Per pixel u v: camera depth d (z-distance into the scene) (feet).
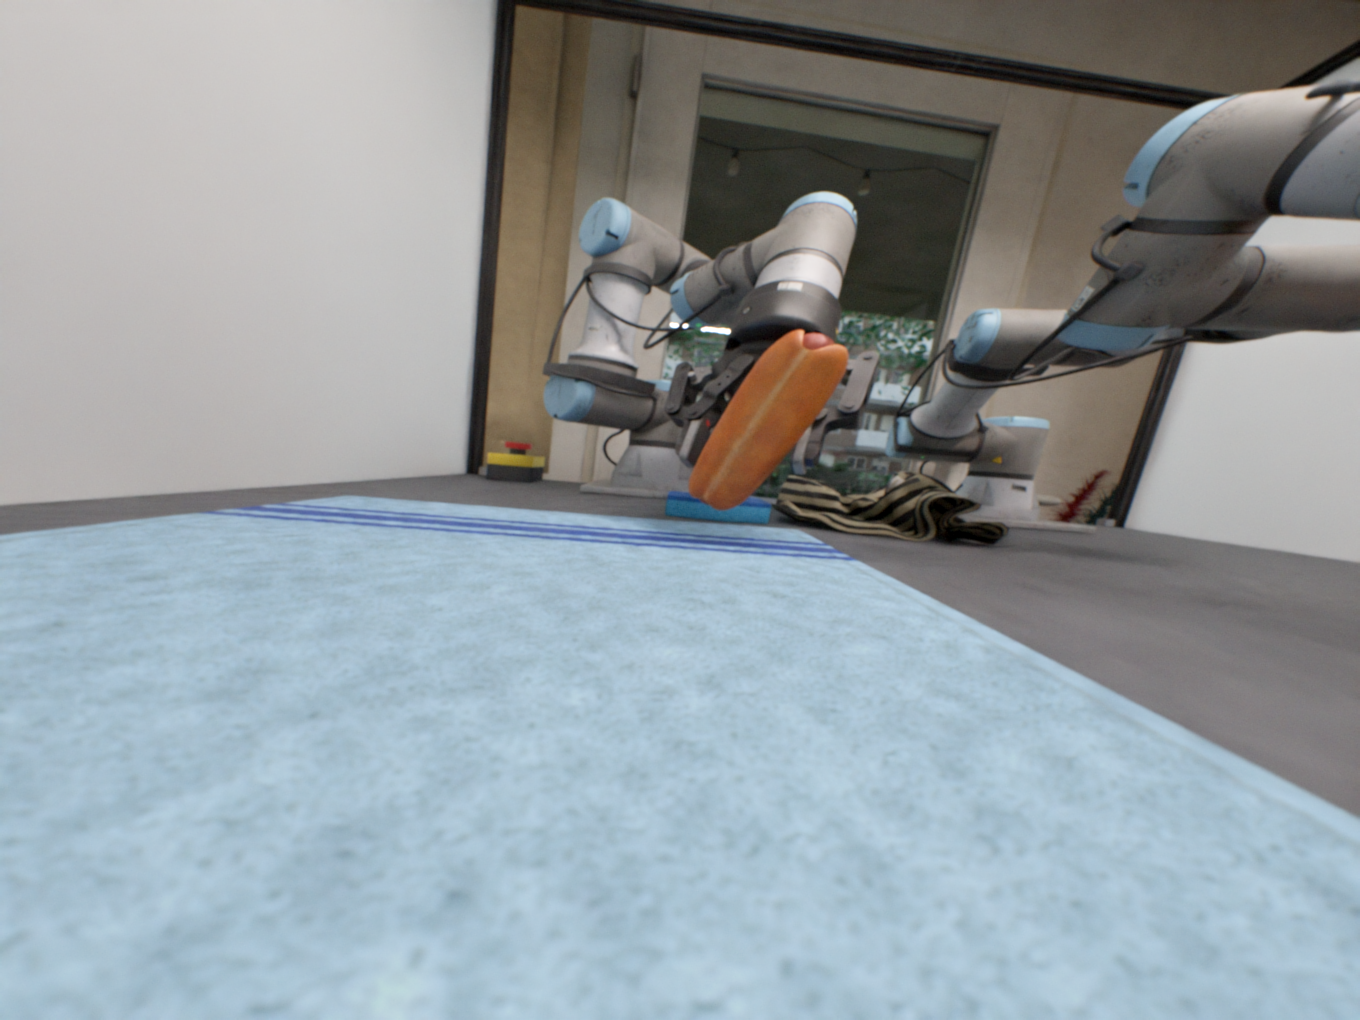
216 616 0.357
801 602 0.536
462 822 0.184
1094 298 0.973
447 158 1.814
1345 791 0.274
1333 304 0.874
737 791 0.215
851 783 0.228
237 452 1.098
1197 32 3.433
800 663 0.365
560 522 0.979
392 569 0.525
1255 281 0.876
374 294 1.502
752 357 0.929
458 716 0.255
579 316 3.465
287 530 0.677
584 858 0.172
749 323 0.919
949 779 0.237
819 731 0.271
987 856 0.190
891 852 0.188
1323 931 0.169
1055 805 0.225
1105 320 0.995
